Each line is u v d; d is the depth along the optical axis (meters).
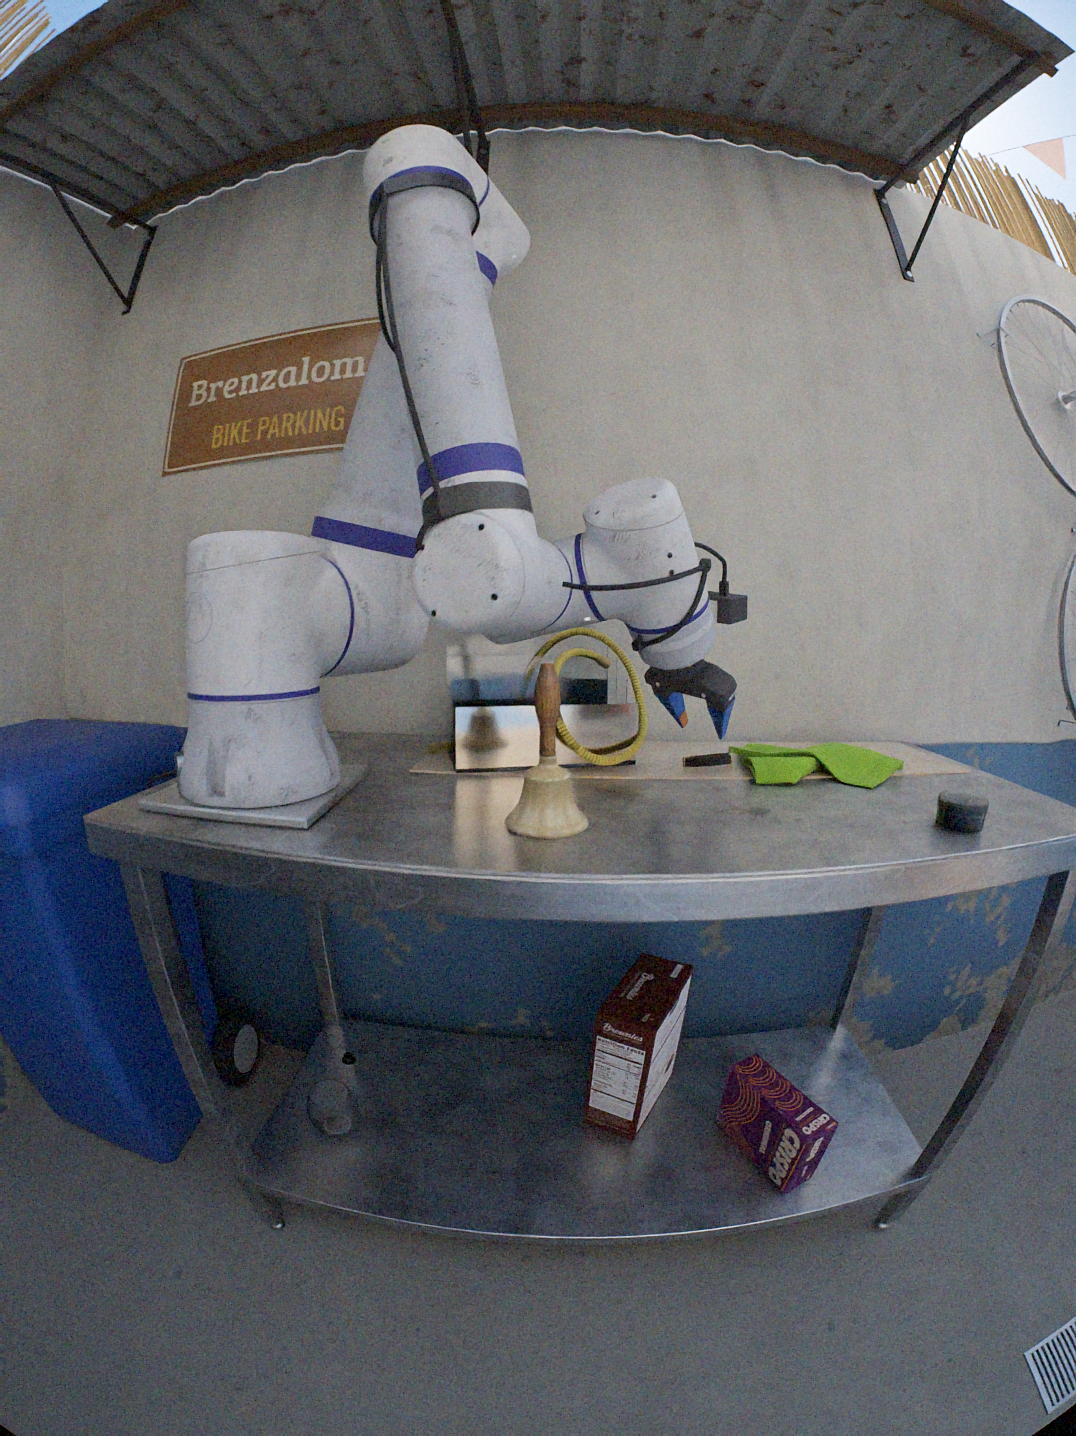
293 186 0.854
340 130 0.722
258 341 0.911
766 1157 0.603
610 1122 0.739
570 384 0.891
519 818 0.509
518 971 1.038
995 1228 0.377
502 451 0.435
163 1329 0.280
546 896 0.418
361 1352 0.363
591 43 0.487
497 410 0.436
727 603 0.621
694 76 0.545
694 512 0.905
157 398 0.945
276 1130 0.685
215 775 0.509
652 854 0.451
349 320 0.896
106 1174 0.569
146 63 0.307
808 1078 0.807
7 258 0.533
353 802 0.578
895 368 0.826
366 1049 0.945
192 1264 0.447
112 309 0.920
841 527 0.884
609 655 0.948
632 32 0.442
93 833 0.451
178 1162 0.678
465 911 0.425
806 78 0.461
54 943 0.532
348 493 0.629
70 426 0.935
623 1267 0.568
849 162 0.704
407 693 0.982
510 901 0.421
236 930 1.083
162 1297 0.348
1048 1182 0.402
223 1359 0.269
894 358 0.822
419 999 1.065
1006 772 0.908
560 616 0.538
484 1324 0.452
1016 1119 0.622
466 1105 0.812
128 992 0.674
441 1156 0.684
